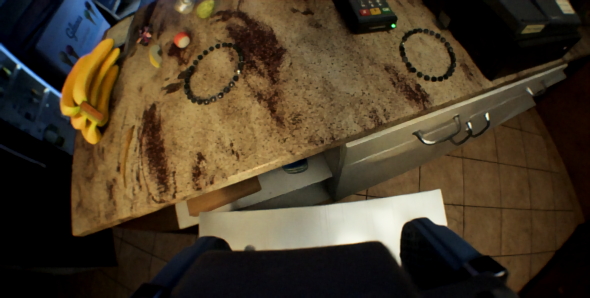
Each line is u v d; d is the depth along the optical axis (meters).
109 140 0.332
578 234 0.951
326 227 0.448
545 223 1.112
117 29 0.445
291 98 0.357
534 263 1.021
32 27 0.831
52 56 0.875
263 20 0.429
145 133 0.336
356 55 0.390
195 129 0.338
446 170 1.263
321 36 0.408
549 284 0.779
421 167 1.270
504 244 1.086
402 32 0.417
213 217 0.451
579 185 1.057
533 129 1.374
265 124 0.340
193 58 0.395
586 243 0.799
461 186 1.226
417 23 0.431
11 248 0.318
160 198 0.296
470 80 0.377
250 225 0.447
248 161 0.319
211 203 0.669
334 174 0.696
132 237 1.088
